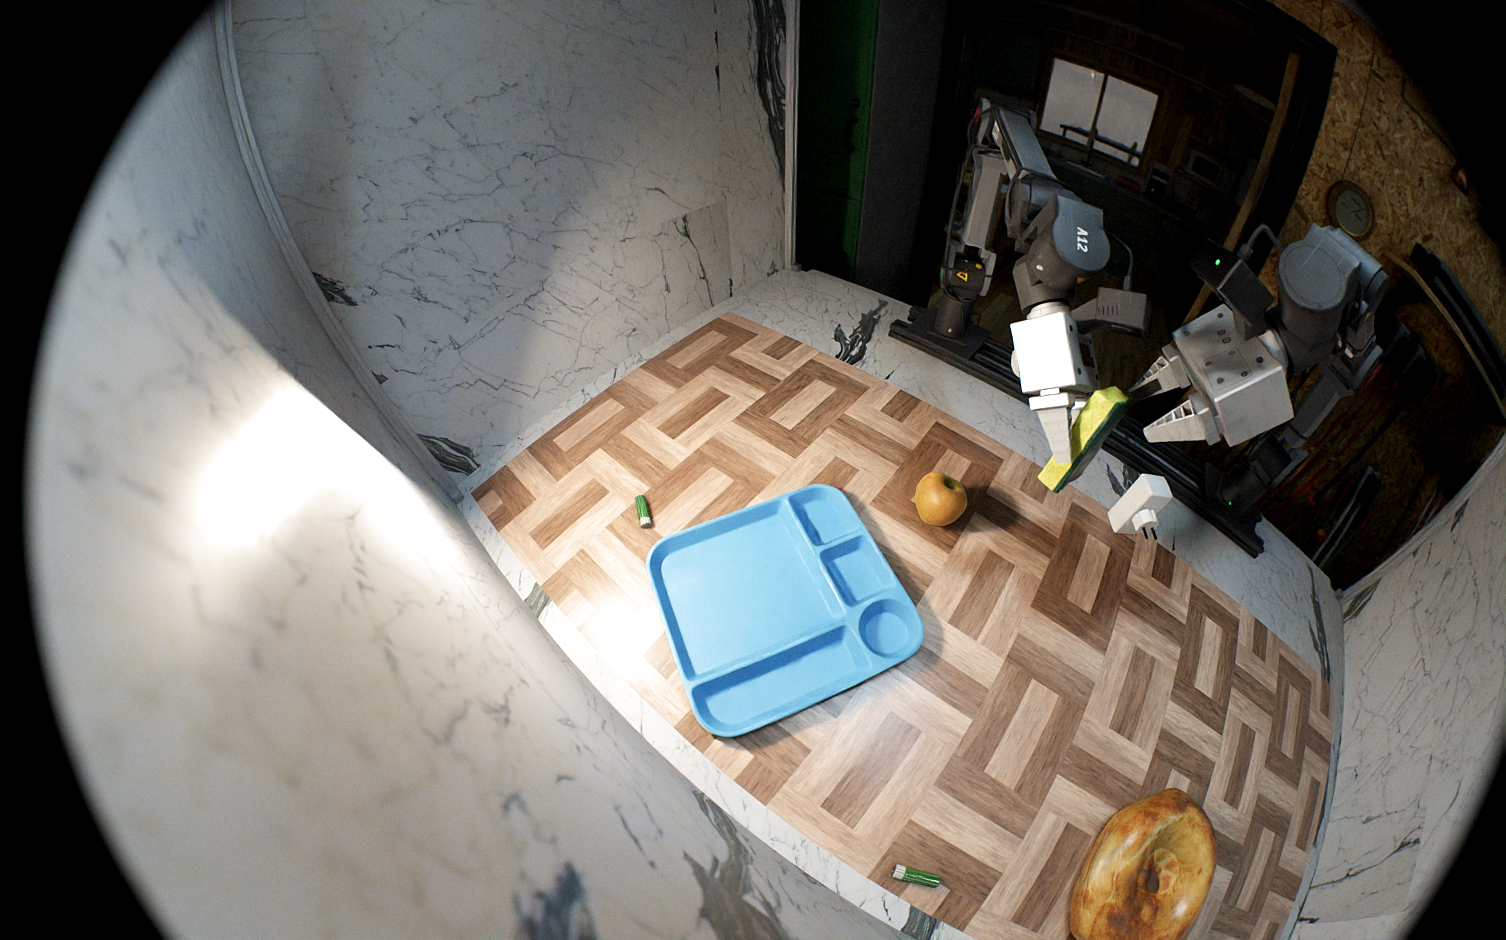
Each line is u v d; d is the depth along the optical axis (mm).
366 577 127
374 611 116
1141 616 478
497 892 60
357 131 217
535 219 483
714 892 154
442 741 97
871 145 1008
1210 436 243
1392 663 229
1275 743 329
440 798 73
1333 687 346
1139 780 353
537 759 149
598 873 103
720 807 371
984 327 2485
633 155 532
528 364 614
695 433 663
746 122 639
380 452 293
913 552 544
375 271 341
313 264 266
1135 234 2834
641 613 494
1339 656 375
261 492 76
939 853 338
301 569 82
